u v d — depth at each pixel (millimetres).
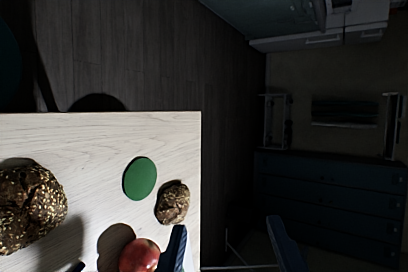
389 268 2645
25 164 316
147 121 512
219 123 2404
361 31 2310
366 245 2744
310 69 3323
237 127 2824
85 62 1126
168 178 588
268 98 3449
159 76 1585
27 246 308
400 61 2802
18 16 880
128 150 471
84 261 401
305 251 2307
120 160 455
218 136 2403
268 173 3304
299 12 1996
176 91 1757
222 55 2368
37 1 932
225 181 2621
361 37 2501
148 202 531
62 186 349
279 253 158
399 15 2769
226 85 2491
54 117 345
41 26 951
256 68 3289
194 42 1921
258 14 2053
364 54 2982
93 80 1169
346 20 2326
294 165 3096
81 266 386
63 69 1039
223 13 2197
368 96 2998
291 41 2701
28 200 291
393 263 2621
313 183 2993
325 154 3238
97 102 1196
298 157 3077
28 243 301
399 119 2854
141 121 497
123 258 433
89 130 395
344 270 2610
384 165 2631
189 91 1904
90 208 405
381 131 2958
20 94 904
